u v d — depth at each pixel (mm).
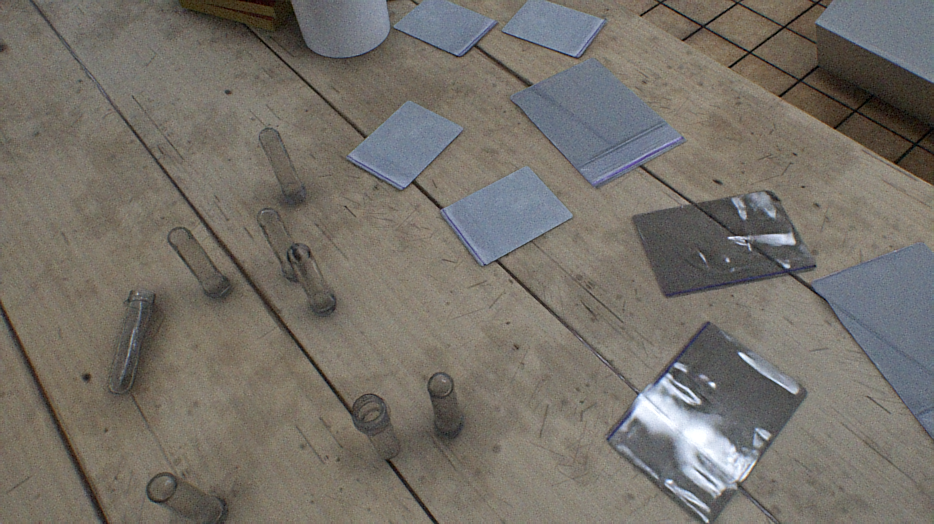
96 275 743
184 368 672
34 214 799
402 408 636
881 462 588
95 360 682
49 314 716
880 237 726
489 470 599
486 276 719
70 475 614
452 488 591
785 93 2072
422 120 863
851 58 1874
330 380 657
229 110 891
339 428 628
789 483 581
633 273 713
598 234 745
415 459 607
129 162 843
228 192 806
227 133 865
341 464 608
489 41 950
